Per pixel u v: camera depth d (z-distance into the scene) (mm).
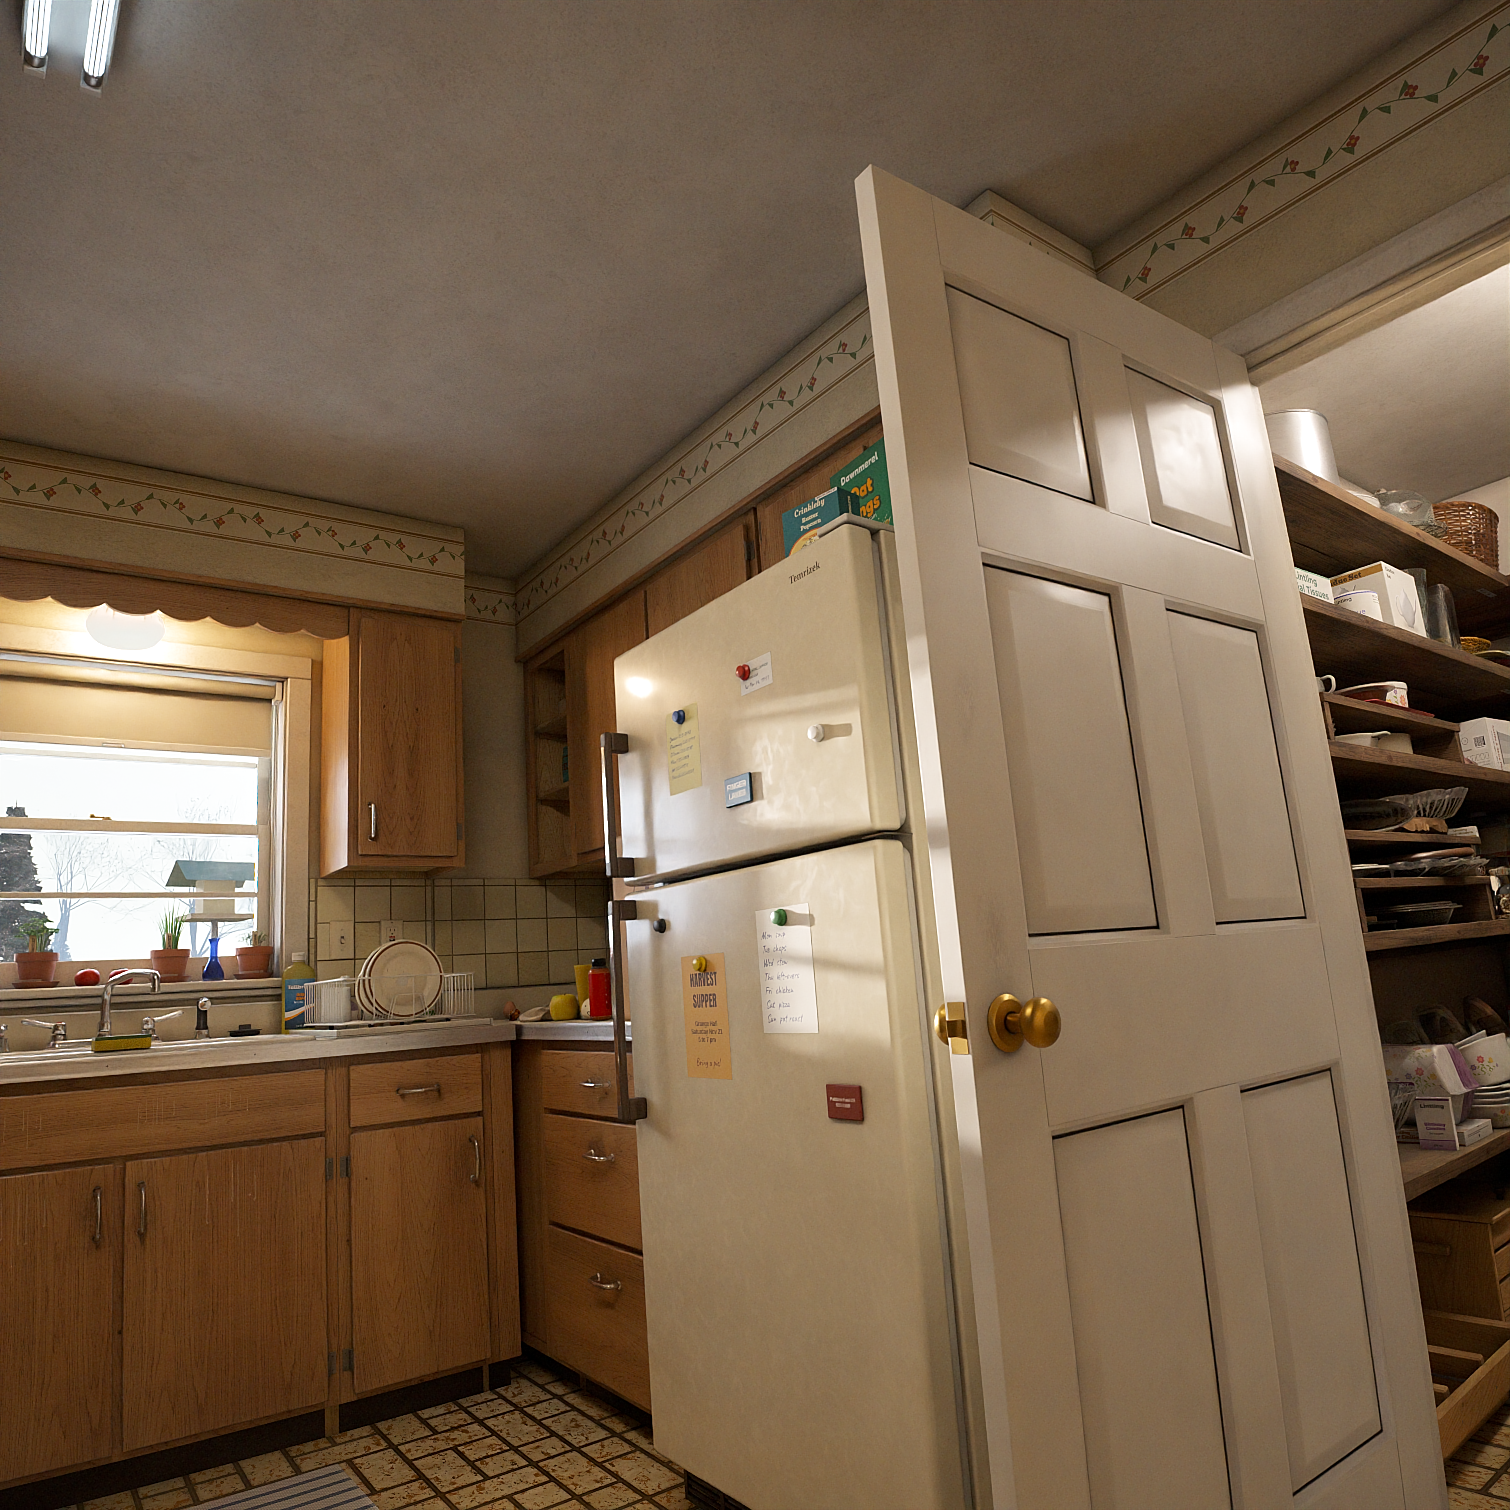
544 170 1826
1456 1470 1767
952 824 1160
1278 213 1812
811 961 1601
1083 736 1336
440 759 3040
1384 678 2677
